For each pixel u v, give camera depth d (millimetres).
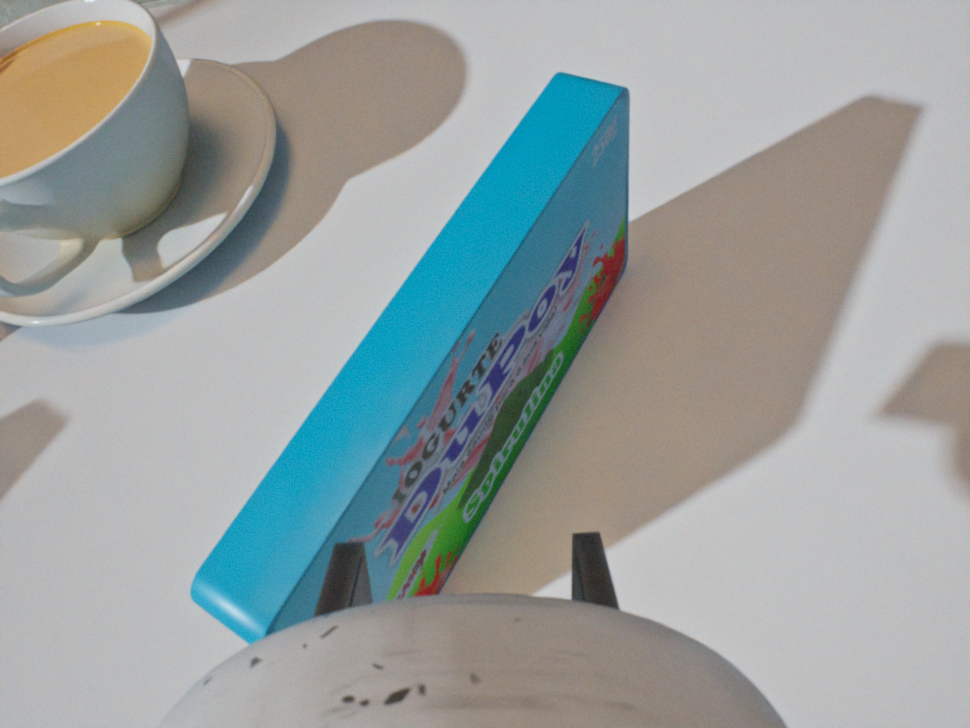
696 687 61
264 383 231
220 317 249
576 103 160
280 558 118
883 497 178
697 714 58
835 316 206
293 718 56
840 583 170
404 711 54
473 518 187
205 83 300
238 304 250
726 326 211
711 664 66
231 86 293
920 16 262
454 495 167
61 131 231
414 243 250
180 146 251
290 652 64
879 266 211
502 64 290
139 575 205
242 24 343
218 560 120
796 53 263
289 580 116
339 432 128
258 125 276
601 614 68
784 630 167
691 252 226
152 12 366
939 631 160
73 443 233
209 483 216
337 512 120
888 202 222
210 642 191
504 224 146
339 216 263
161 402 235
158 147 236
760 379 200
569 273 178
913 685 156
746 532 180
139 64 243
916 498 176
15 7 590
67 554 212
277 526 121
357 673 59
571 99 161
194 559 204
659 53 277
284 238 263
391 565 149
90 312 236
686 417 198
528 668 58
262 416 225
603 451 198
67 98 241
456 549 184
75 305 246
